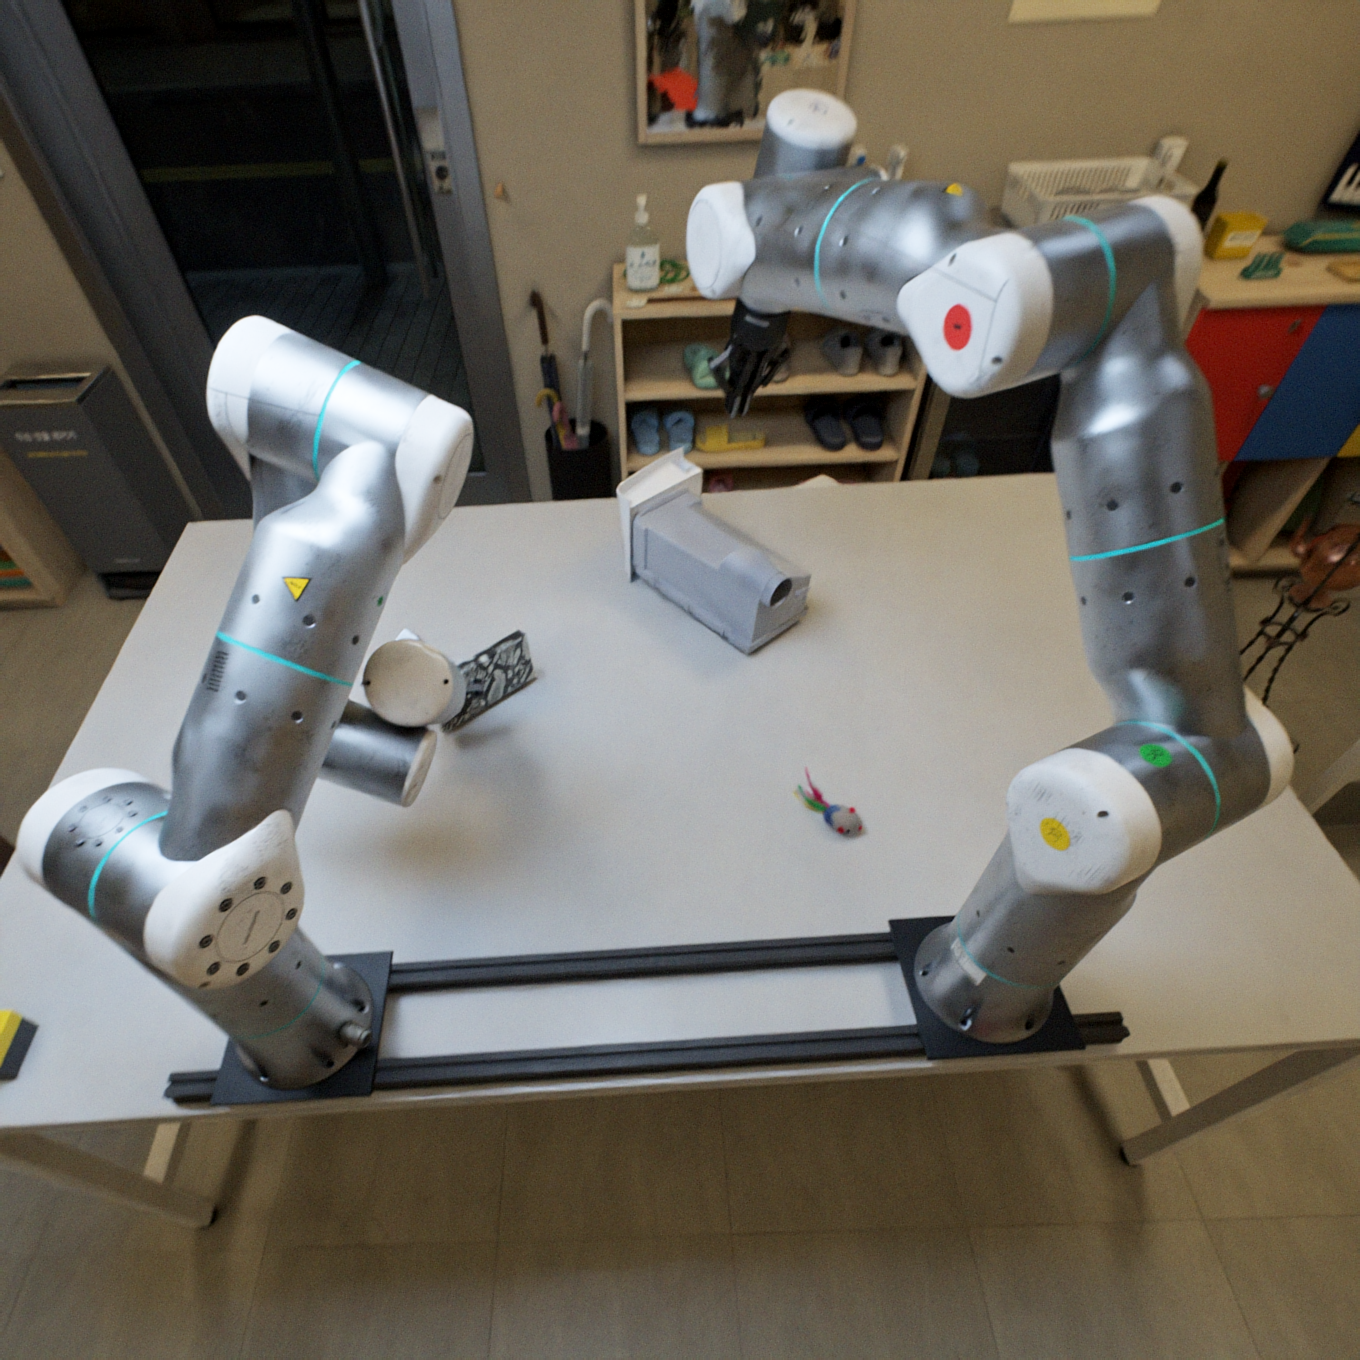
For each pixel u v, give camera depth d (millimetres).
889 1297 1418
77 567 2825
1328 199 2043
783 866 1095
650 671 1347
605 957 986
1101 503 582
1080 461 583
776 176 798
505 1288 1444
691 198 2057
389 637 1423
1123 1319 1387
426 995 993
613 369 2398
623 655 1374
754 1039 914
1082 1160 1548
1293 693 2308
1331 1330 1369
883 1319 1398
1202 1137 1358
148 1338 1413
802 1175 1547
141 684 1365
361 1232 1508
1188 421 546
